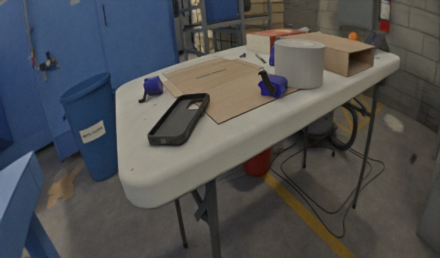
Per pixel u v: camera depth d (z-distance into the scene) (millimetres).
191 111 406
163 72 747
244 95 448
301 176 1382
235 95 454
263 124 352
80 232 1191
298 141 1705
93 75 1795
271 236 1068
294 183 1332
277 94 415
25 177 218
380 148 1461
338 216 1076
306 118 405
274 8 3014
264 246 1029
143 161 309
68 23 1486
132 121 436
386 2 1559
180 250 1069
